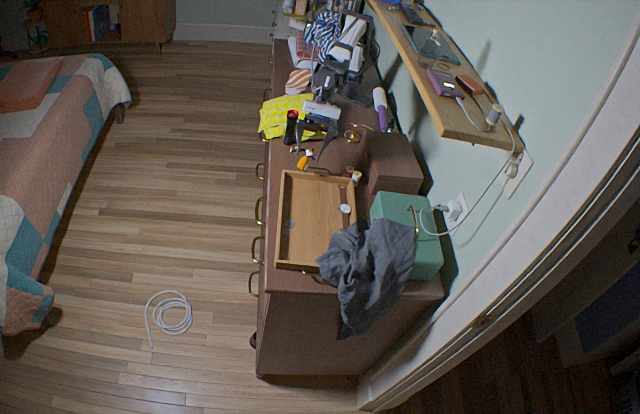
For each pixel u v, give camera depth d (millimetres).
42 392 1401
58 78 1890
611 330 1405
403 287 946
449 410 1570
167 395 1510
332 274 931
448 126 674
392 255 914
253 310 1817
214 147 2488
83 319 1663
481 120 712
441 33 1013
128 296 1776
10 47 3248
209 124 2634
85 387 1463
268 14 3283
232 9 3234
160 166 2334
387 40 1588
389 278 932
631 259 1179
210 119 2670
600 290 1365
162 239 2005
